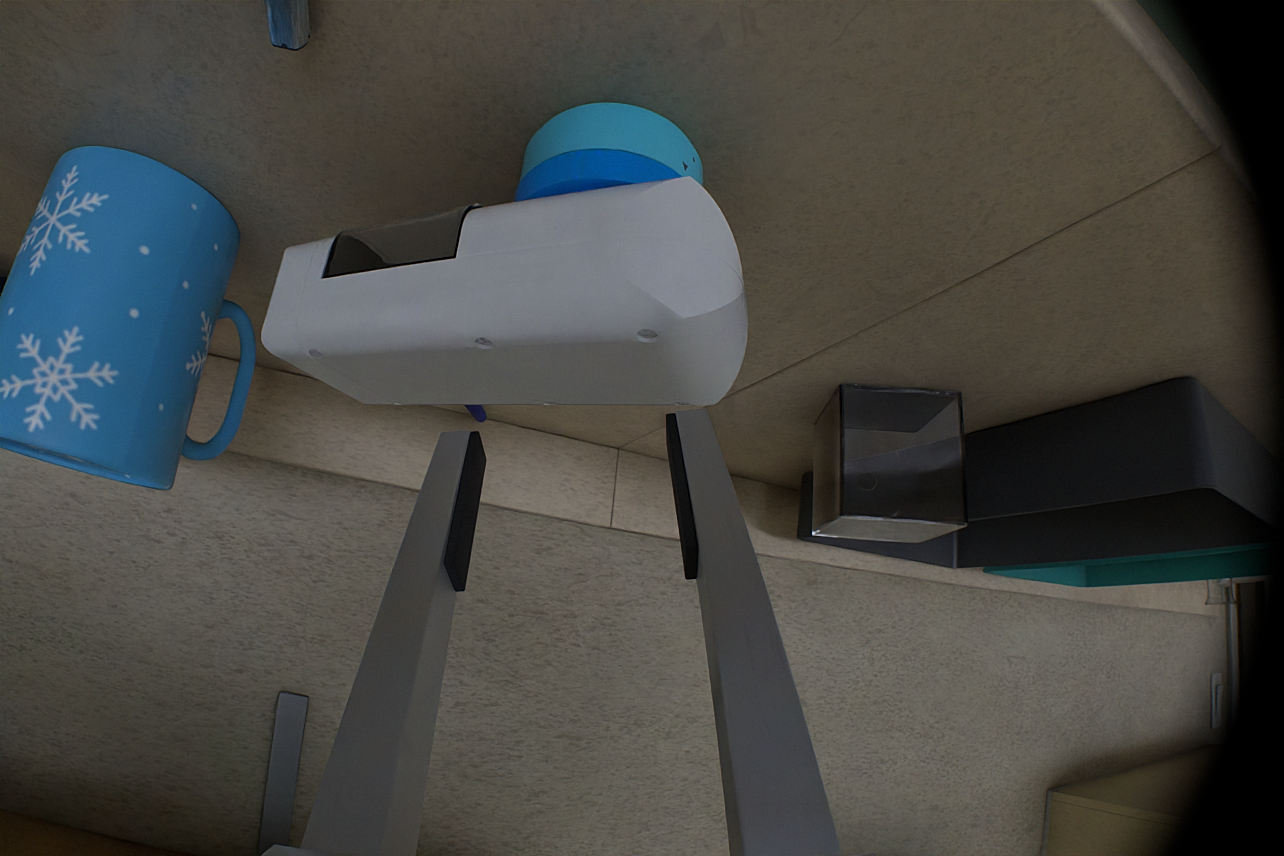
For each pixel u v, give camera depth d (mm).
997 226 184
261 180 230
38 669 382
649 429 480
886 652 620
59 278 197
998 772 643
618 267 145
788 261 233
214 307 257
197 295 240
